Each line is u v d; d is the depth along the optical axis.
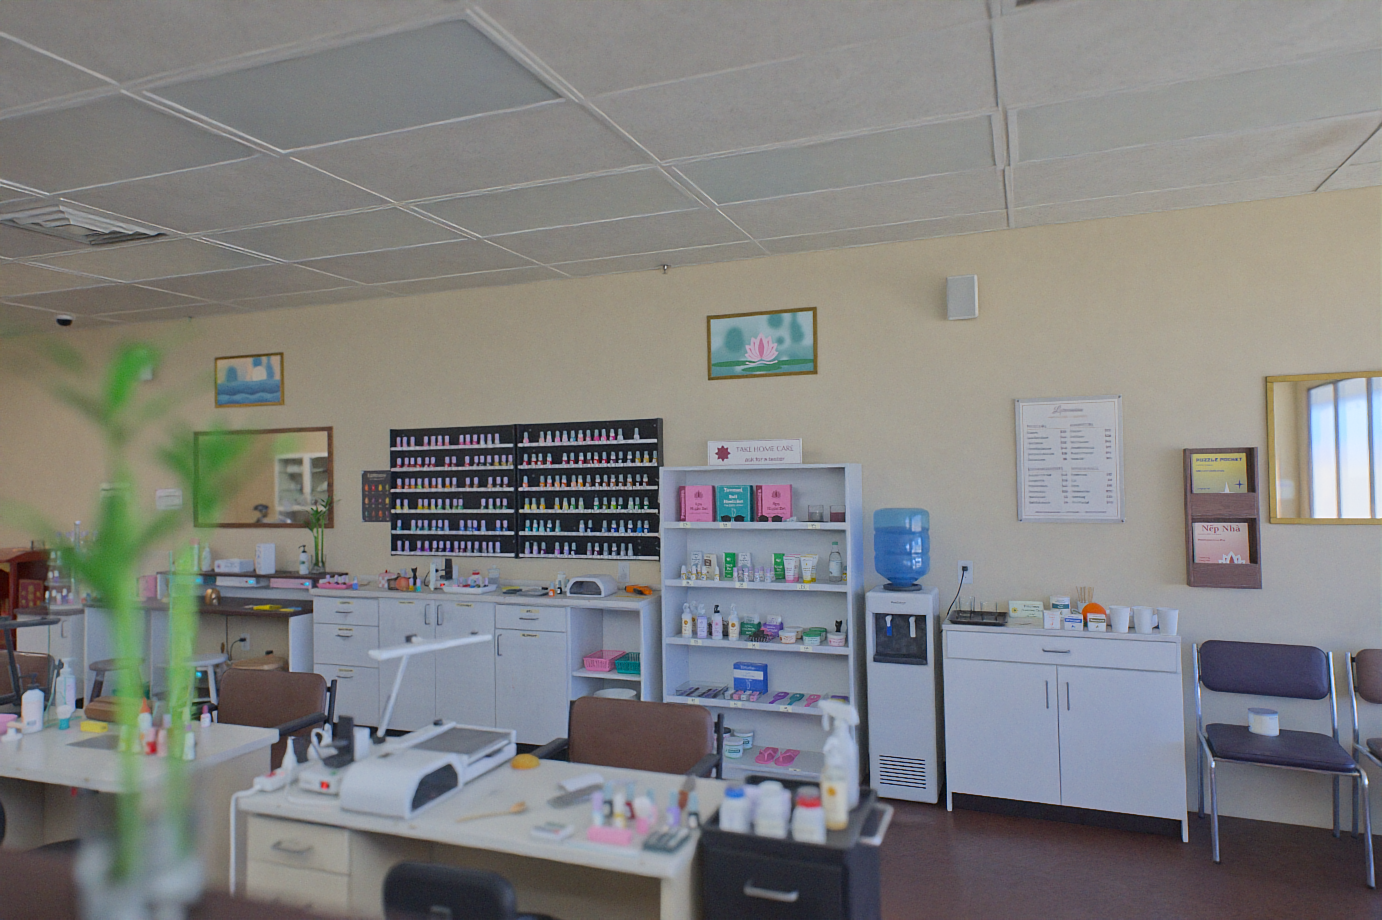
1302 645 3.793
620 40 2.415
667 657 4.657
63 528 6.863
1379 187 3.827
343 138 3.081
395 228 4.180
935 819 3.977
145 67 2.563
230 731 2.857
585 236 4.357
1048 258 4.295
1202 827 3.878
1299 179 3.737
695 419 4.960
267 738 2.796
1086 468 4.211
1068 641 3.883
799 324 4.736
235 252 4.589
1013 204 3.976
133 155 3.232
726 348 4.887
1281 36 2.487
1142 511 4.135
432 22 2.298
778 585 4.418
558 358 5.288
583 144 3.162
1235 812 3.994
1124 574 4.160
